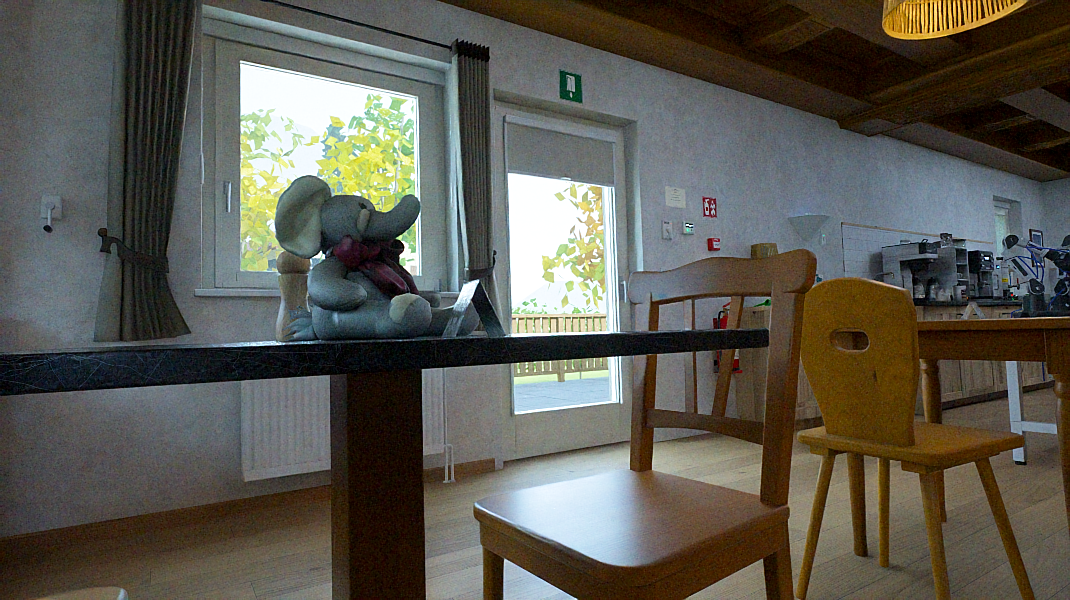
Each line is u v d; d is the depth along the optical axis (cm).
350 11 290.1
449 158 322.8
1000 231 751.7
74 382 32.3
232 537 222.2
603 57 378.5
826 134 513.8
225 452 248.5
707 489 106.1
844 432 151.8
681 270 121.5
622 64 387.2
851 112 504.3
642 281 129.2
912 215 589.0
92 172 230.0
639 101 393.4
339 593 72.5
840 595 160.3
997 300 546.3
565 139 370.7
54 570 194.8
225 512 246.1
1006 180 725.4
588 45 371.4
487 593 101.2
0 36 217.6
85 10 232.1
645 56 388.8
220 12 261.4
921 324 166.5
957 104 475.8
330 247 74.8
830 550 192.1
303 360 38.8
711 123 431.8
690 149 417.7
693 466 312.9
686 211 411.3
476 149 310.8
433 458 298.6
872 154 554.2
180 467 239.5
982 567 175.5
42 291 219.5
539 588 170.2
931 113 494.1
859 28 386.0
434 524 230.3
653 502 99.3
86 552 210.8
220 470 247.1
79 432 222.7
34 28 223.2
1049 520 214.1
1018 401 295.7
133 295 230.6
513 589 170.1
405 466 72.9
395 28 302.4
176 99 238.5
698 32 386.5
